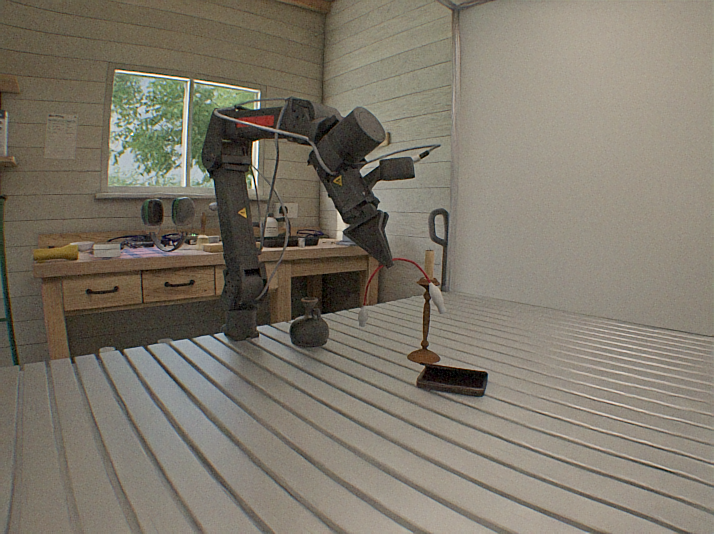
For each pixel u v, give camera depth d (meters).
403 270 2.045
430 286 0.574
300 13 2.259
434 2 1.739
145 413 0.449
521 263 1.146
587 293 1.004
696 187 0.772
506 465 0.380
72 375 0.527
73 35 1.470
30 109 1.412
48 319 1.141
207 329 2.147
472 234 1.262
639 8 0.802
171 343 0.719
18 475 0.303
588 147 0.967
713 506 0.270
